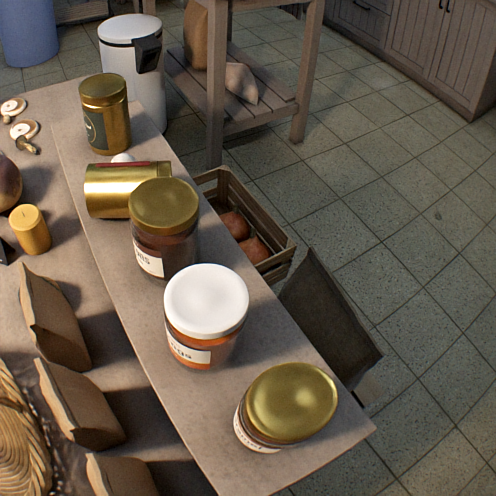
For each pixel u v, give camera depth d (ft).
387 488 2.189
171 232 1.269
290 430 0.711
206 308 1.019
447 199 5.632
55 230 2.242
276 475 0.834
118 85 1.965
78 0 12.914
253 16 11.467
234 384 1.142
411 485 2.117
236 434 0.920
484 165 6.241
